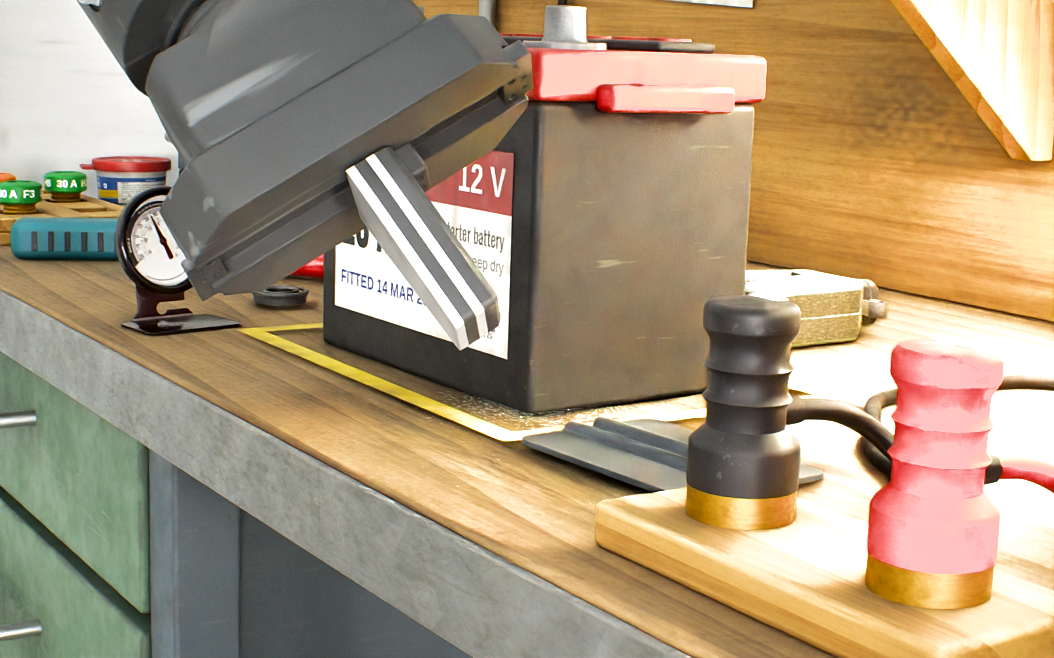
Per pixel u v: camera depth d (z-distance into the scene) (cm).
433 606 54.8
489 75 49.8
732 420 49.3
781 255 119.7
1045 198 99.0
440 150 51.8
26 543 112.0
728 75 72.7
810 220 116.8
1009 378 78.8
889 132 109.7
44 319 90.8
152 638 92.3
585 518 55.3
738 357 49.0
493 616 51.5
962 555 42.5
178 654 89.4
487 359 71.8
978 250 103.8
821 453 65.3
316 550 62.3
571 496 57.9
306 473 62.6
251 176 47.7
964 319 99.6
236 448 68.3
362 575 59.1
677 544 48.5
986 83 94.0
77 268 107.8
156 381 76.0
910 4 90.1
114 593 99.1
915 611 42.5
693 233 73.4
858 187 112.5
